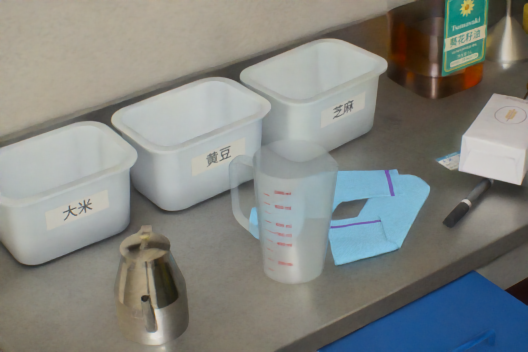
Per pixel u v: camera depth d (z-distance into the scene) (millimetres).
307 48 1886
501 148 1676
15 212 1491
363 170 1768
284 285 1509
